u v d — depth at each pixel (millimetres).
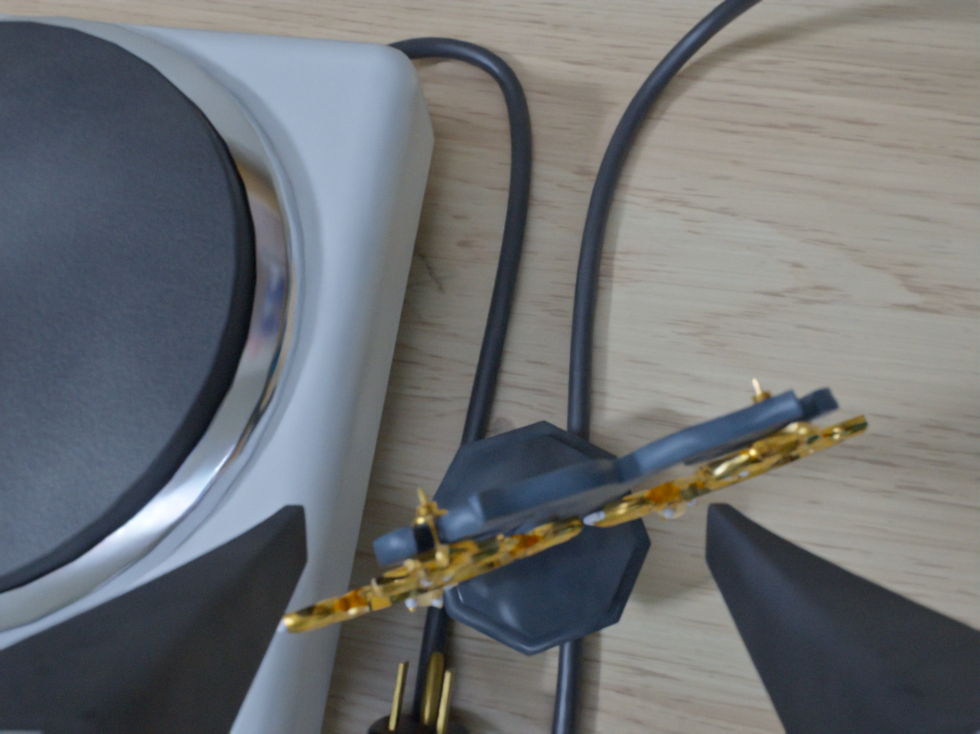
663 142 277
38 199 201
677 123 278
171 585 105
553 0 296
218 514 192
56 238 197
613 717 230
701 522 242
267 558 121
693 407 251
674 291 262
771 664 109
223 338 187
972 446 241
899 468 241
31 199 201
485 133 283
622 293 263
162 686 84
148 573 190
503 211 275
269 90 222
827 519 239
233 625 106
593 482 116
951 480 239
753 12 287
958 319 252
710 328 258
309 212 211
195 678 93
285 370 198
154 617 95
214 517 192
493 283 268
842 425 157
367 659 240
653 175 274
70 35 213
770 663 109
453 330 265
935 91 273
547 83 287
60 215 199
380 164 217
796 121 275
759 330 256
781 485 243
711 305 260
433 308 267
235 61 226
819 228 264
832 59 280
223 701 102
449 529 118
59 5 314
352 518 218
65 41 213
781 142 273
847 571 109
